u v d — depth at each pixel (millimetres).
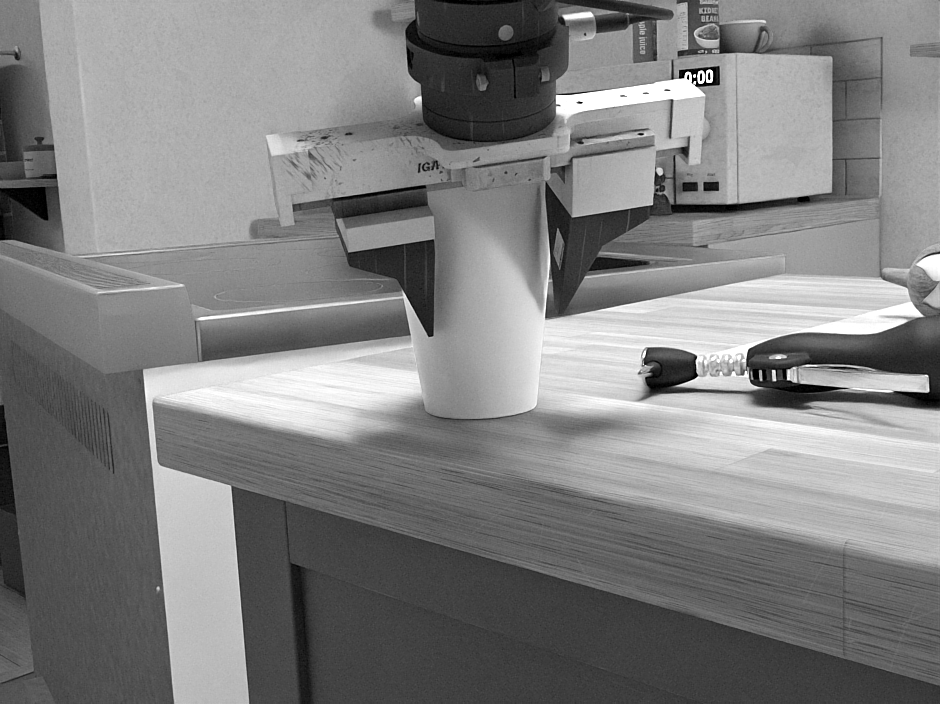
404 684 592
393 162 501
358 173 499
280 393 663
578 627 493
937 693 385
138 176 2578
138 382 975
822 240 2202
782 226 2102
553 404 599
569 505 457
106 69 2508
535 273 566
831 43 2360
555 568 467
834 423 530
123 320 950
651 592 435
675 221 1942
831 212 2216
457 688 564
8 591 3066
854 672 405
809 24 2397
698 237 1929
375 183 504
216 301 1115
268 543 646
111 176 2535
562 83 2309
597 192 521
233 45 2716
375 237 505
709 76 2076
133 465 1039
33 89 3479
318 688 646
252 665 677
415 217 506
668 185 2171
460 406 572
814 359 572
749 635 433
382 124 506
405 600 571
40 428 1488
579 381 654
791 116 2205
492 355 564
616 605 476
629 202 528
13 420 1706
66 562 1435
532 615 511
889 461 465
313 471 571
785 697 426
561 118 504
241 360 1001
